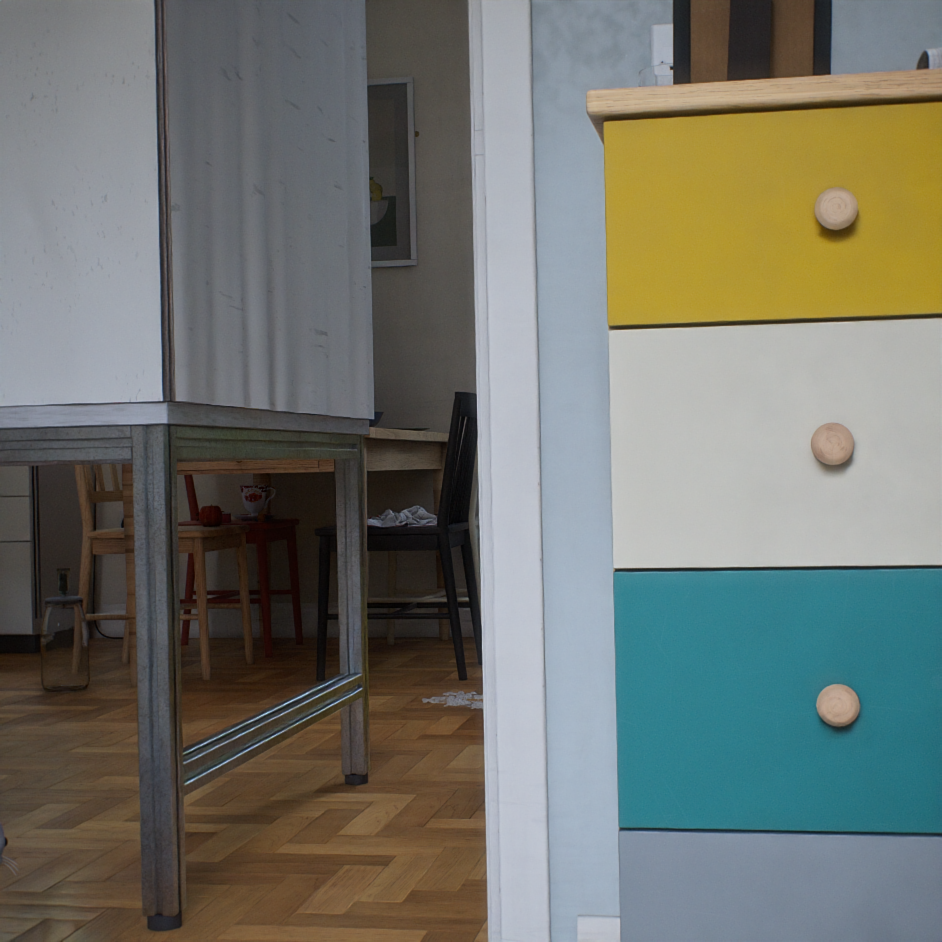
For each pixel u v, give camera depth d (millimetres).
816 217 1357
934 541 1342
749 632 1370
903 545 1347
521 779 1833
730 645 1373
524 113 1827
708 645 1376
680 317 1378
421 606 5256
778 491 1365
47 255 2281
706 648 1376
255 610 6215
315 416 2963
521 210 1828
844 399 1354
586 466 1834
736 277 1369
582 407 1835
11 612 5785
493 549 1837
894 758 1349
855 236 1352
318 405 2942
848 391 1354
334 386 3057
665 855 1384
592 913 1837
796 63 1465
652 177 1381
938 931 1344
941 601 1342
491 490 1838
